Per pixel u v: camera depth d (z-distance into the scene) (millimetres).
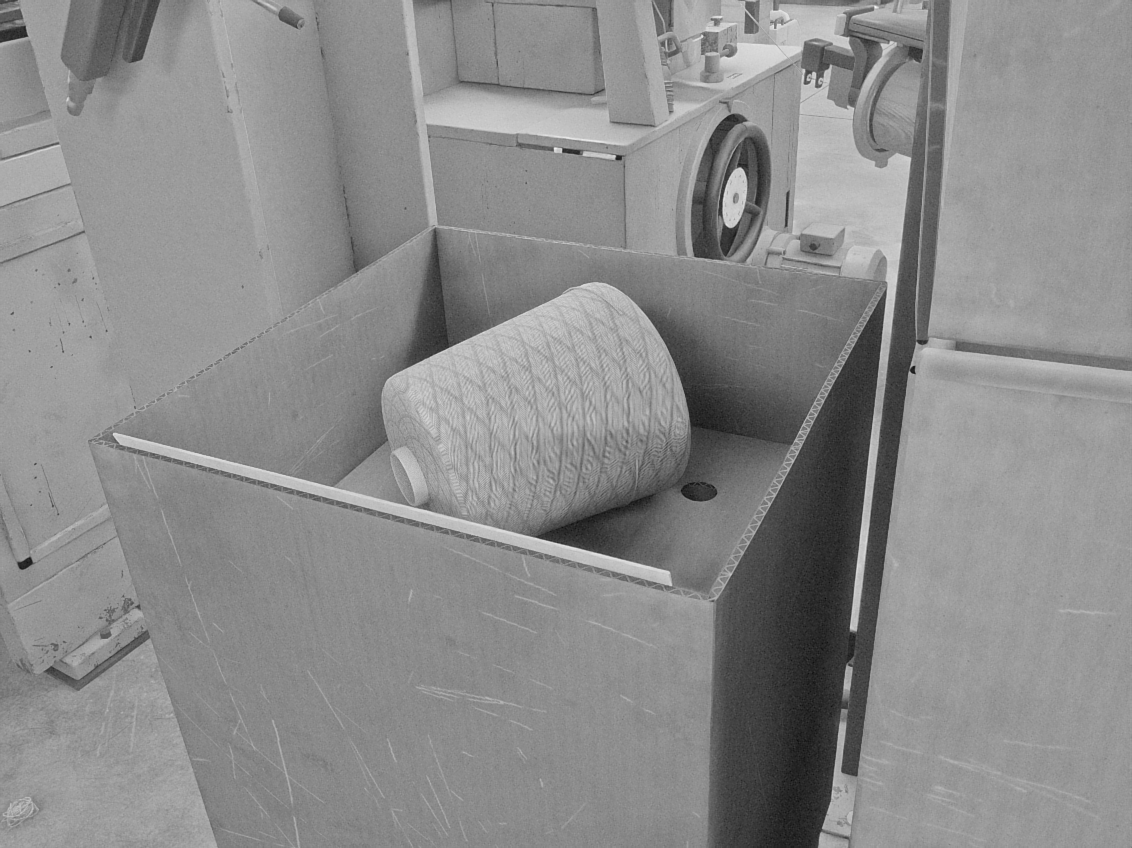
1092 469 272
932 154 258
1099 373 261
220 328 818
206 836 1551
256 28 824
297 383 691
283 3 841
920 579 308
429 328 824
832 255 2425
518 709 500
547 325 626
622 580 431
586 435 604
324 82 897
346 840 627
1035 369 266
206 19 677
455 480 581
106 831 1567
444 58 2325
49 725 1759
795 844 751
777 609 531
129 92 749
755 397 754
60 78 782
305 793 621
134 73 737
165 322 853
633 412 613
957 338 269
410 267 783
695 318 744
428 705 530
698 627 424
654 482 649
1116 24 209
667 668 443
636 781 486
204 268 794
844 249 2433
